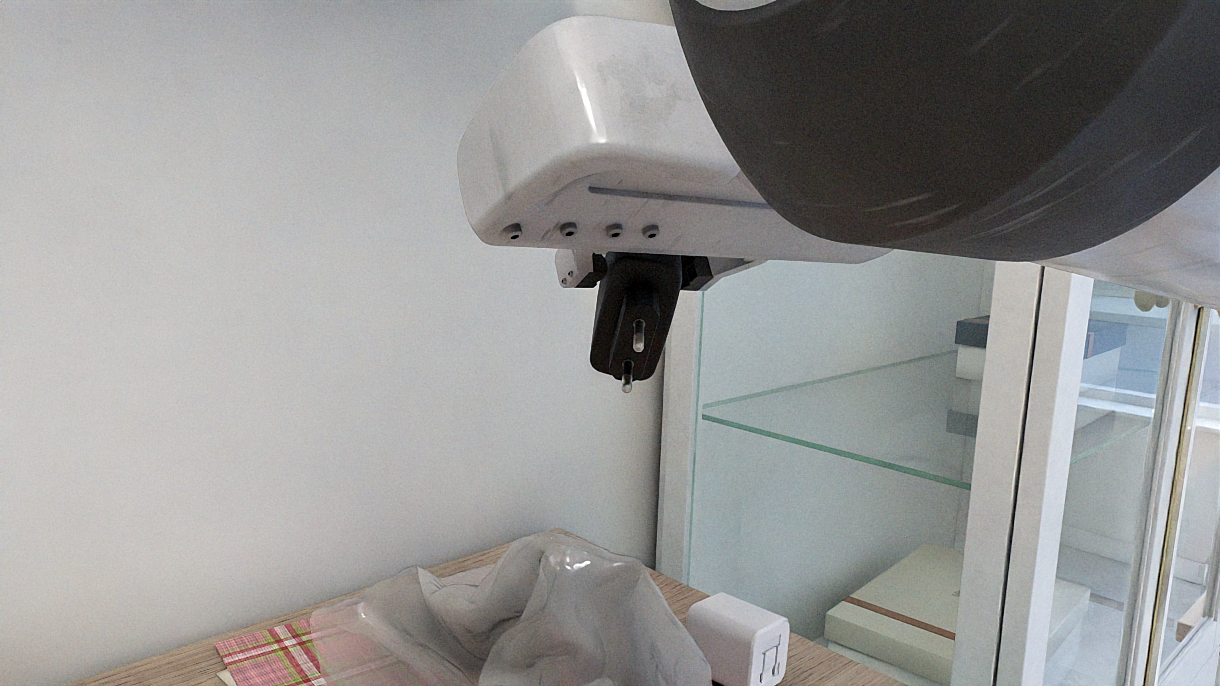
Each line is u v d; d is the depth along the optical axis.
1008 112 0.093
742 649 0.518
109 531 0.540
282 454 0.610
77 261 0.507
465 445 0.719
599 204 0.291
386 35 0.618
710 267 0.393
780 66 0.107
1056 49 0.087
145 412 0.544
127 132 0.515
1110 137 0.093
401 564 0.693
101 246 0.514
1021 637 0.629
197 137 0.541
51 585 0.523
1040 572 0.626
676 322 0.835
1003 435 0.622
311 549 0.636
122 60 0.508
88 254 0.510
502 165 0.273
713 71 0.120
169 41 0.523
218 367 0.570
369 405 0.652
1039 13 0.086
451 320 0.691
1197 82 0.089
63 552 0.524
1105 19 0.084
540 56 0.264
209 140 0.546
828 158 0.111
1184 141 0.097
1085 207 0.106
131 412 0.538
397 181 0.640
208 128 0.545
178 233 0.542
